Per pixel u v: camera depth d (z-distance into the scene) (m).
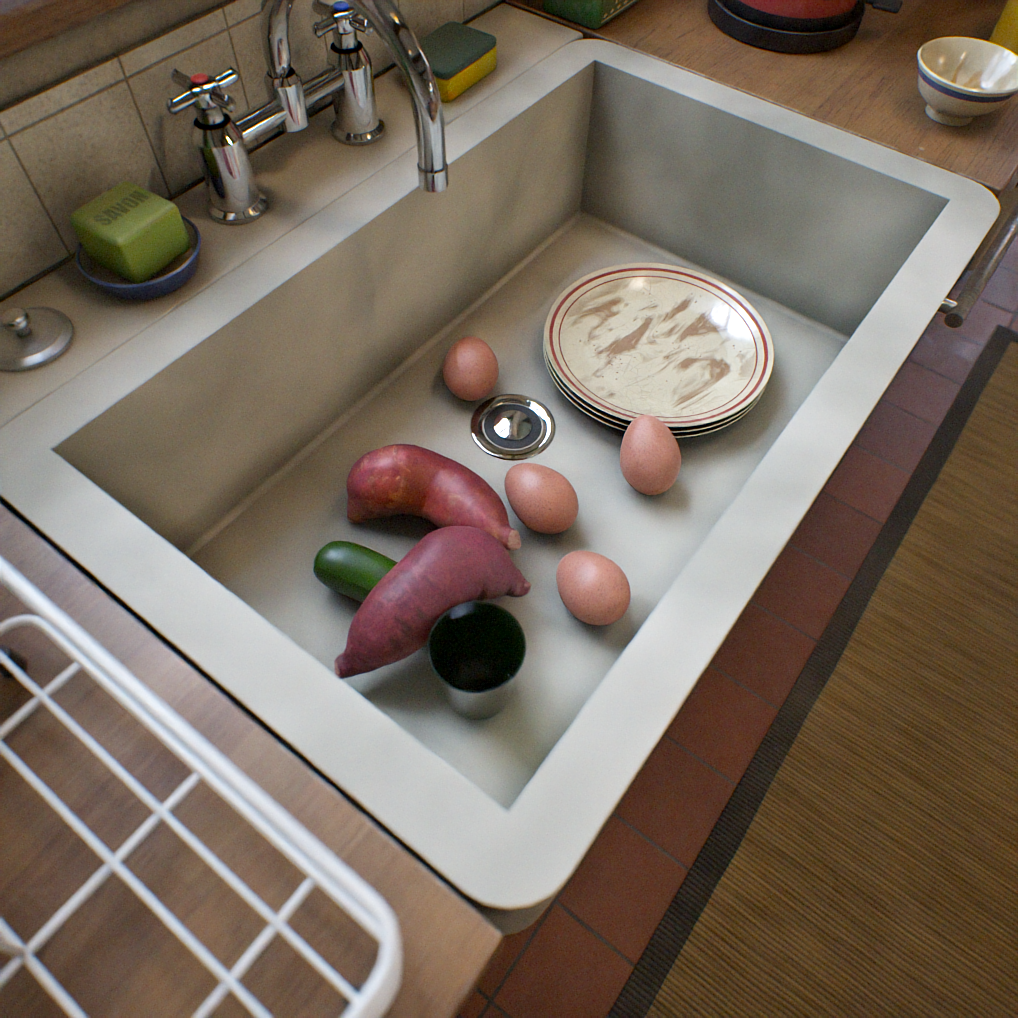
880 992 1.163
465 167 0.791
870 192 0.796
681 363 0.857
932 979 1.174
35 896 0.401
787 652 1.470
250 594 0.716
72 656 0.449
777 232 0.887
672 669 0.478
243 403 0.700
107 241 0.606
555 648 0.694
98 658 0.342
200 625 0.487
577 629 0.705
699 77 0.868
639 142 0.919
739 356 0.860
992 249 1.035
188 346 0.620
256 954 0.372
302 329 0.714
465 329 0.914
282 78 0.686
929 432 1.779
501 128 0.807
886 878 1.251
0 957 0.386
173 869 0.410
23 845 0.414
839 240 0.848
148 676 0.468
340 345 0.771
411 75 0.578
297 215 0.715
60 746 0.443
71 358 0.610
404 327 0.845
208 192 0.731
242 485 0.757
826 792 1.323
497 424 0.831
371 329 0.799
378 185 0.743
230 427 0.702
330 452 0.809
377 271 0.760
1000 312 2.010
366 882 0.408
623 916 1.216
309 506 0.771
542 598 0.721
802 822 1.295
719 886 1.238
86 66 0.614
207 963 0.367
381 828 0.469
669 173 0.922
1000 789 1.333
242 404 0.700
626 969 1.176
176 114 0.620
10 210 0.616
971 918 1.222
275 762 0.441
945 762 1.357
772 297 0.946
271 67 0.668
